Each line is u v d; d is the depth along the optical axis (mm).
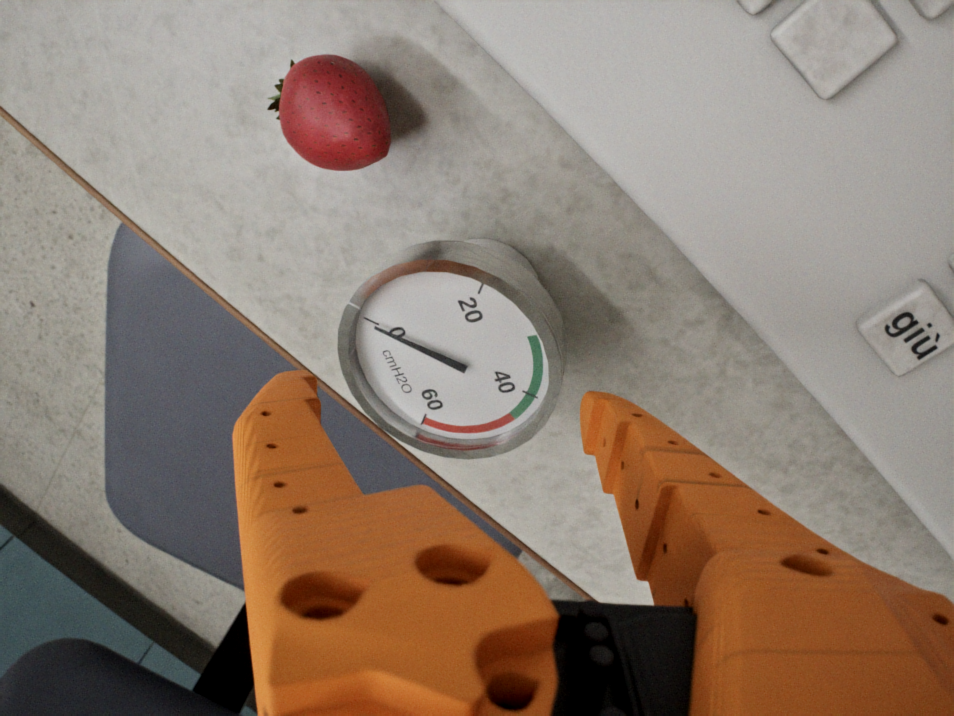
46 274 1232
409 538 53
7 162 1119
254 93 153
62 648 652
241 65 151
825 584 51
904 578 179
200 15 147
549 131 142
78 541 1692
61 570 1665
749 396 162
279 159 161
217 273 183
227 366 590
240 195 168
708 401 166
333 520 56
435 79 142
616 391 171
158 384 622
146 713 632
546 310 128
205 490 689
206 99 157
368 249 167
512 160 147
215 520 710
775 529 81
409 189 157
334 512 58
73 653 652
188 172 169
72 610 1564
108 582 1730
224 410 621
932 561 174
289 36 145
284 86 132
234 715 666
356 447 603
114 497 742
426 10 135
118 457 698
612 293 158
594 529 197
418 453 198
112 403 660
